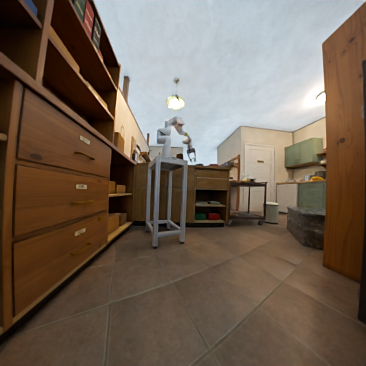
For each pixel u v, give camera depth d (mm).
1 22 369
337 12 992
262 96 2070
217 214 1674
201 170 1561
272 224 1798
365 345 317
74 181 518
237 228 1573
